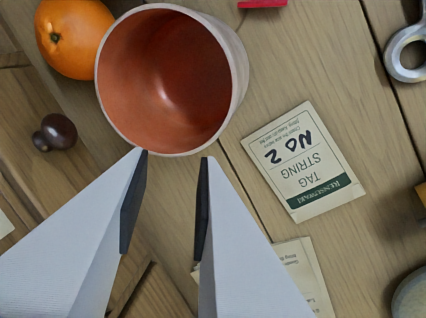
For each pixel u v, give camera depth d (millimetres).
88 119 276
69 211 67
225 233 68
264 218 278
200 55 239
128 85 215
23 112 231
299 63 229
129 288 264
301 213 263
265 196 270
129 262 268
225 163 267
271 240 288
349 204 259
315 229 272
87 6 207
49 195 223
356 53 220
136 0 235
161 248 310
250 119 250
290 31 223
